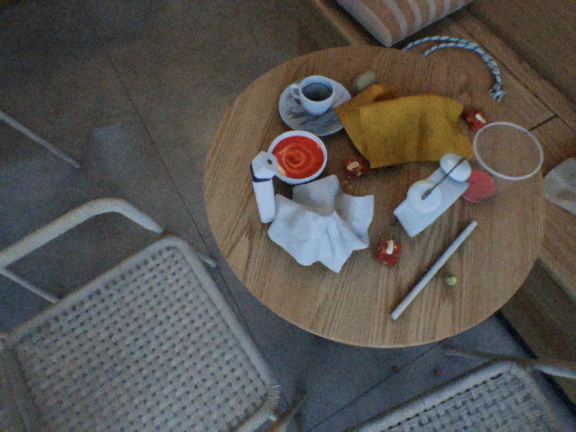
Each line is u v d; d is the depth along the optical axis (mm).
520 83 1158
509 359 903
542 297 1015
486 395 800
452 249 604
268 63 1768
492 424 780
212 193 659
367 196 593
